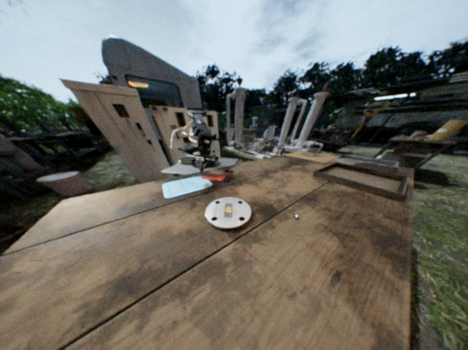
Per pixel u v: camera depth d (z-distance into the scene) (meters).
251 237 0.241
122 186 1.670
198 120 0.518
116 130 1.121
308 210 0.321
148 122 1.219
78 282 0.170
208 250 0.216
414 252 0.816
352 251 0.216
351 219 0.290
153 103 5.240
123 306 0.148
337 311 0.145
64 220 0.281
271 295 0.159
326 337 0.127
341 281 0.174
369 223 0.279
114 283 0.170
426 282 0.658
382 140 6.246
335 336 0.128
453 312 0.552
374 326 0.135
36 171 1.580
